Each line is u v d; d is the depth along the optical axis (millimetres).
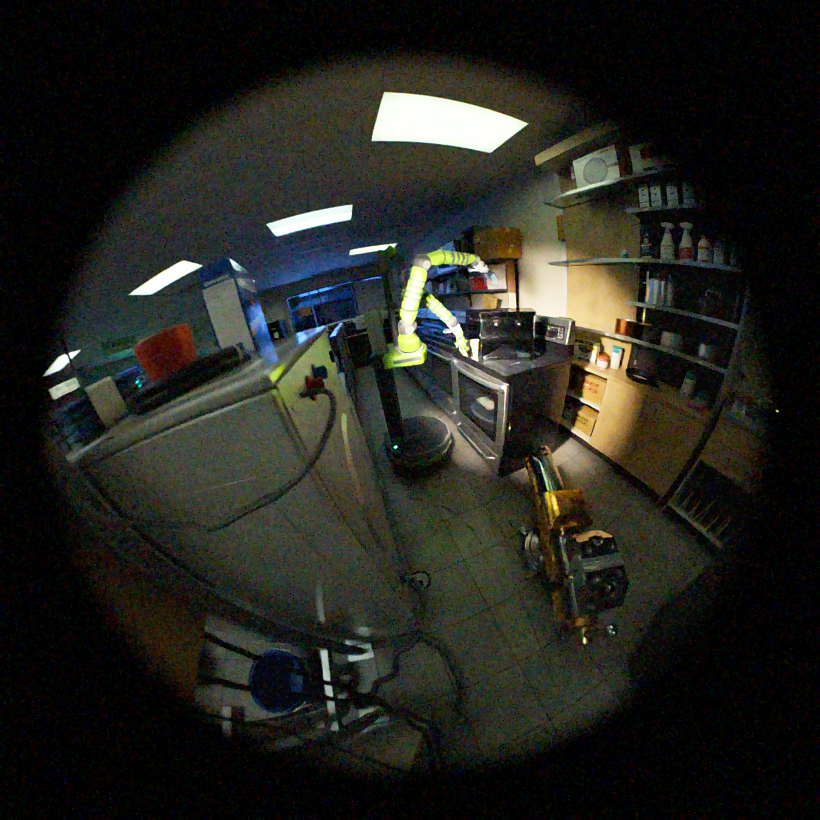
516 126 746
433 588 1029
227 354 257
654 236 666
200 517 204
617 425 1286
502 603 872
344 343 3612
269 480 212
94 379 2822
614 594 433
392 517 1524
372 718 413
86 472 115
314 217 2128
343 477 384
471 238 2494
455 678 588
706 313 511
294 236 2525
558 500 911
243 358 289
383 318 5489
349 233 3076
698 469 828
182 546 215
